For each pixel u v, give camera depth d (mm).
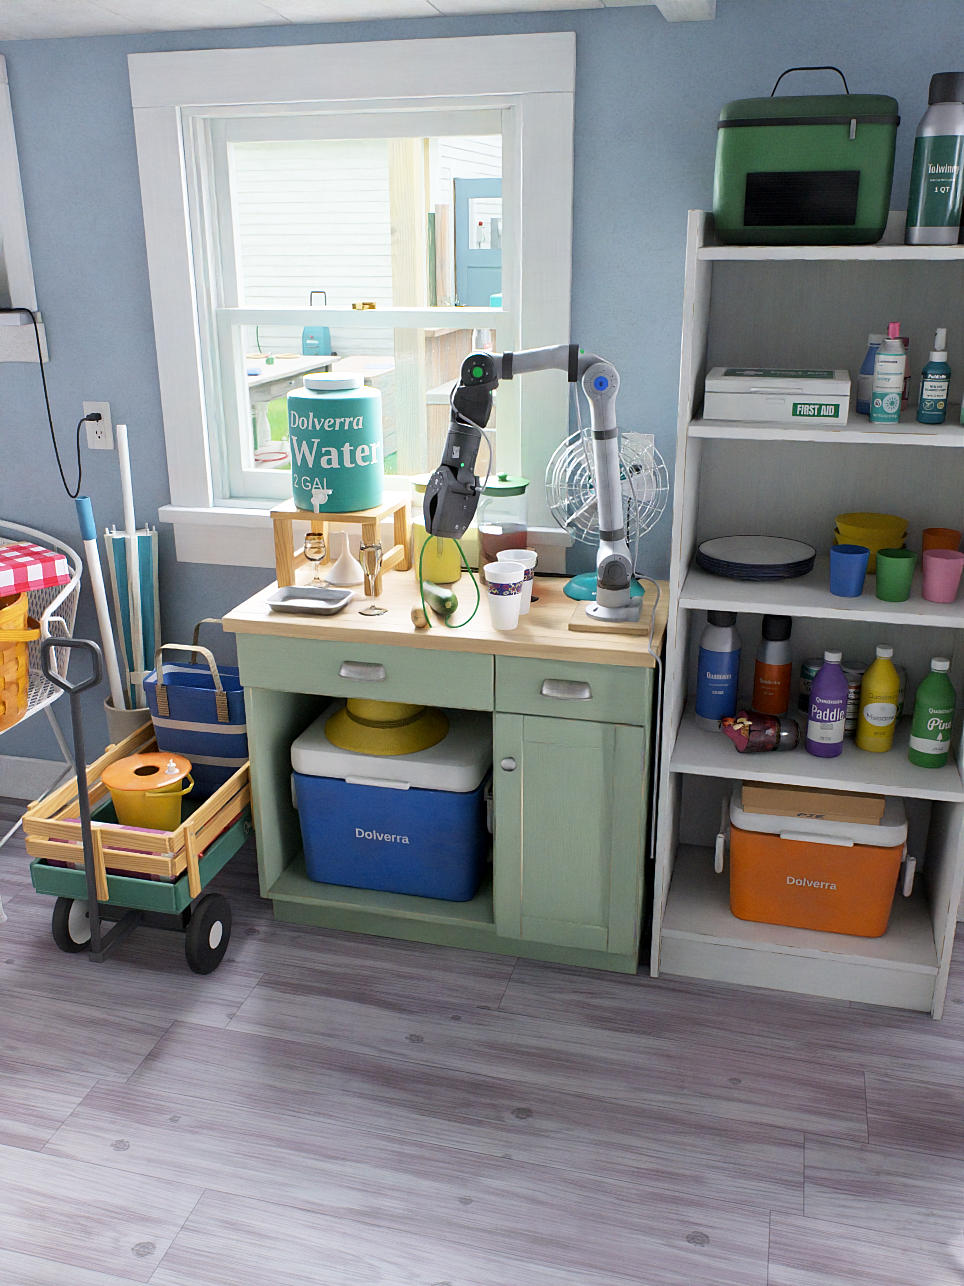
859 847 2303
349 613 2361
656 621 2298
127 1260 1794
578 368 2146
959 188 1926
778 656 2398
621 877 2322
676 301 2382
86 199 2642
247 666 2388
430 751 2472
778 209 2009
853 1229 1839
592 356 2139
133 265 2665
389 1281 1755
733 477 2444
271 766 2558
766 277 2300
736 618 2542
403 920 2580
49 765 3189
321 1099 2123
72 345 2771
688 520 2257
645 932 2617
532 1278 1758
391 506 2488
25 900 2762
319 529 2668
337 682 2345
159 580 2922
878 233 2003
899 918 2448
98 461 2856
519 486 2438
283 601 2430
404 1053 2239
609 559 2208
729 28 2197
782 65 2194
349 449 2388
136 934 2625
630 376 2456
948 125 1889
